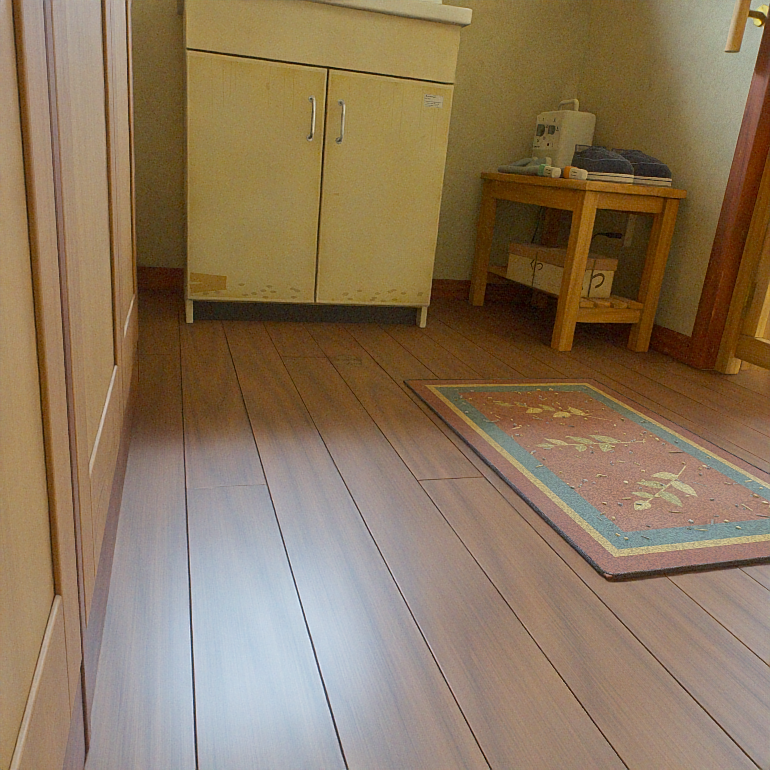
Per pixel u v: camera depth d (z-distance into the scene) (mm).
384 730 524
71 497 408
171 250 2010
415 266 1780
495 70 2106
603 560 780
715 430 1263
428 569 741
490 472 996
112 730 502
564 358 1677
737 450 1173
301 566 725
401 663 597
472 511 877
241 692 548
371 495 895
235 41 1496
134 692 539
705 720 564
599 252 2094
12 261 280
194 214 1587
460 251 2266
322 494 885
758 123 1511
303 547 760
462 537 812
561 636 652
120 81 883
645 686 597
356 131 1629
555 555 792
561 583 738
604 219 2069
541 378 1469
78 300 445
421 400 1277
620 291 1998
